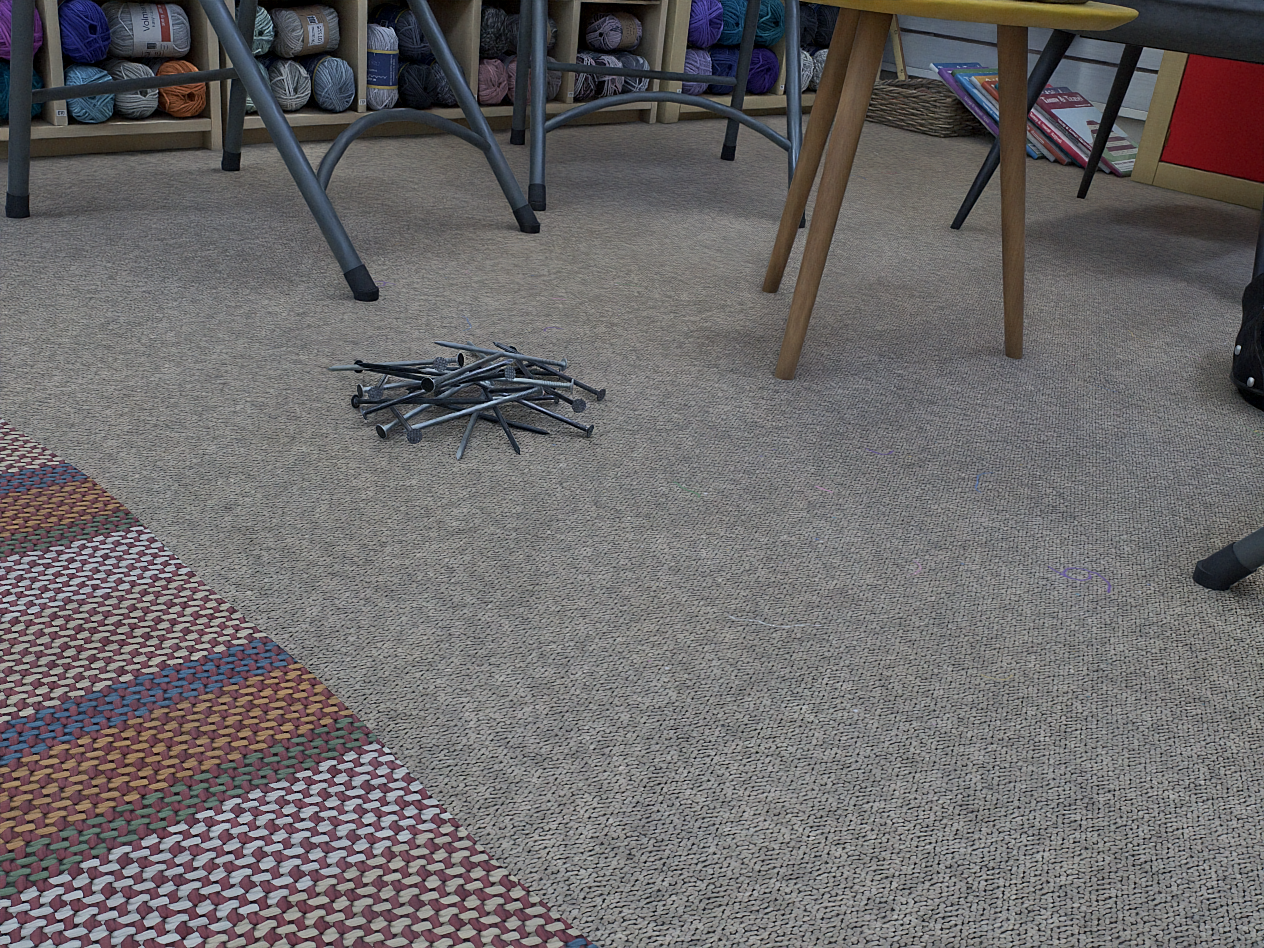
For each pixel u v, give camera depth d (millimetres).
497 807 648
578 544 919
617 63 2576
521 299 1452
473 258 1591
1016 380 1361
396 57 2193
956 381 1338
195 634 760
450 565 872
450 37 2338
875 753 722
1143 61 2922
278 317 1311
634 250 1706
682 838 640
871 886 622
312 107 2186
